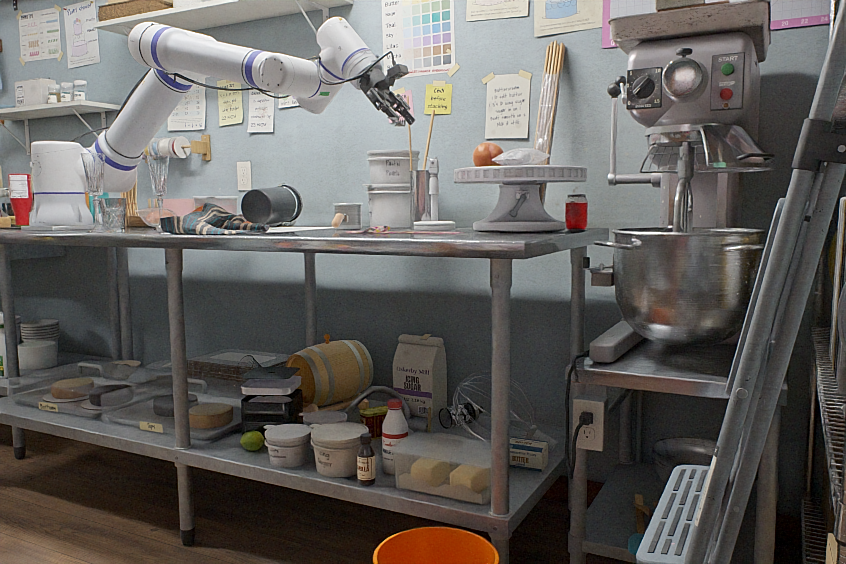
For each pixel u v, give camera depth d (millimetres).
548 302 2323
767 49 1853
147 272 3186
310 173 2711
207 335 3056
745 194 2015
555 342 2327
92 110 3141
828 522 1707
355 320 2687
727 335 1612
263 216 2354
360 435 1767
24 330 3213
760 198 1999
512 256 1461
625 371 1599
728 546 897
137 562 1994
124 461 2782
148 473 2655
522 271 2353
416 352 2333
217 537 2139
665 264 1563
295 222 2644
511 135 2314
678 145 1726
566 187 2254
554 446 2004
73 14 3227
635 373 1582
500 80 2315
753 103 1649
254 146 2824
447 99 2410
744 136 1557
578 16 2177
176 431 2044
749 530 1734
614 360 1679
